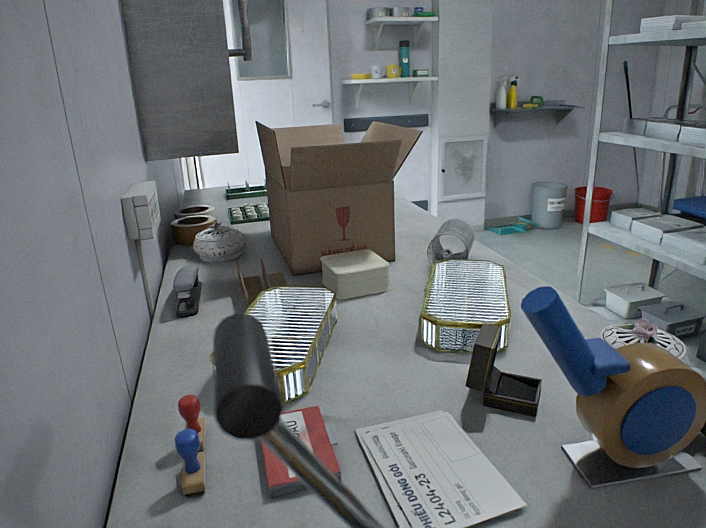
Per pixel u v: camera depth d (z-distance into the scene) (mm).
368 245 1028
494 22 3525
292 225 967
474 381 581
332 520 442
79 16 621
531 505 446
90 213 577
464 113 3565
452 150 3623
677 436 454
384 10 3175
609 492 454
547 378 634
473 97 3543
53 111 482
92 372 505
